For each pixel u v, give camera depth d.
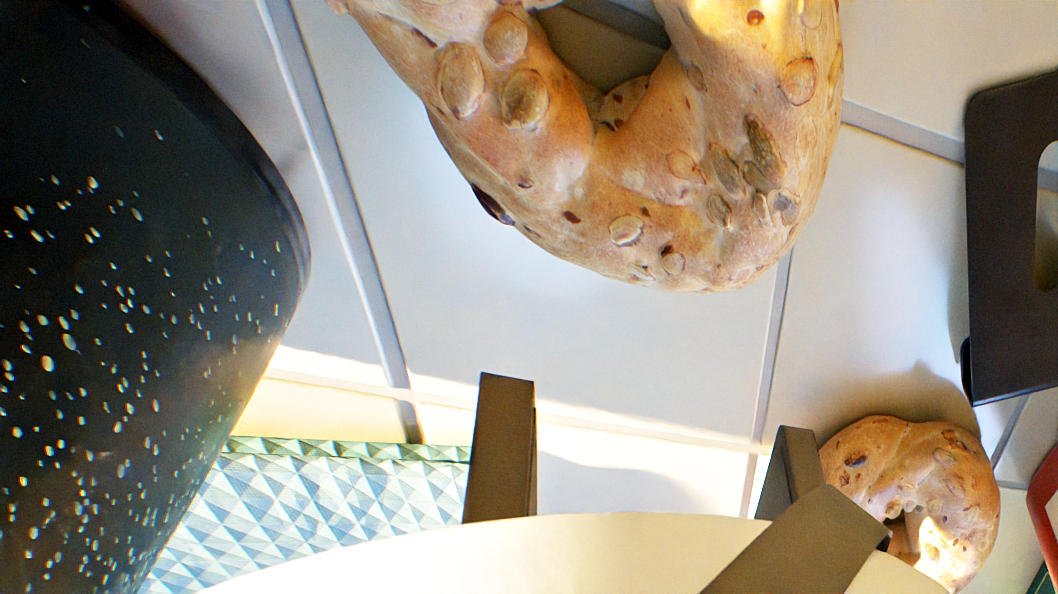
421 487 0.214
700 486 0.245
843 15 0.158
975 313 0.199
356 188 0.168
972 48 0.167
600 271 0.162
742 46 0.132
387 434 0.211
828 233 0.189
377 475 0.210
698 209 0.154
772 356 0.214
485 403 0.062
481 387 0.063
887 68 0.166
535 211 0.150
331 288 0.182
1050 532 0.255
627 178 0.149
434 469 0.211
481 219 0.174
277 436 0.208
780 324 0.206
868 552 0.051
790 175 0.147
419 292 0.185
